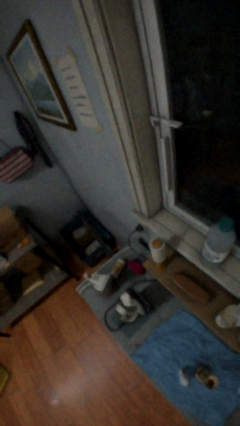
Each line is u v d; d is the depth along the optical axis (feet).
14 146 4.335
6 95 3.513
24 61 2.069
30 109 3.928
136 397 3.592
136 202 2.337
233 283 1.628
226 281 1.663
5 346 5.047
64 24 1.047
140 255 3.233
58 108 2.326
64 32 1.122
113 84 1.146
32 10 1.136
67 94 1.896
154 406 3.353
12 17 1.452
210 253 1.578
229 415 1.421
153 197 2.174
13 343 5.097
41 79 2.069
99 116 1.711
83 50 1.150
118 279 3.093
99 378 4.083
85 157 2.979
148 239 3.229
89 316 5.367
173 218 2.316
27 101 3.645
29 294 5.617
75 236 6.859
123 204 3.036
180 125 1.272
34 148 4.652
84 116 1.953
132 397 3.608
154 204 2.276
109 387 3.879
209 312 1.868
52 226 6.664
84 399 3.728
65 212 6.754
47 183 5.632
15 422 3.303
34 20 1.240
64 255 7.115
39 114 3.395
